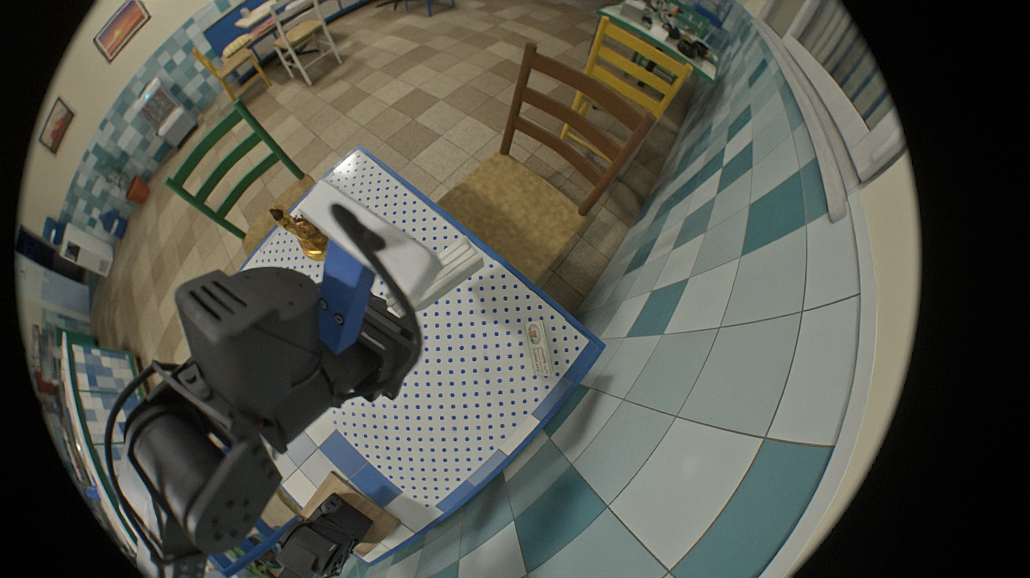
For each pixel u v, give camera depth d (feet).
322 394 0.462
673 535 0.351
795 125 0.706
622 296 2.526
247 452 0.231
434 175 4.617
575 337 1.433
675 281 1.650
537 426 1.289
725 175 1.650
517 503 1.204
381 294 1.534
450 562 0.977
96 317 3.640
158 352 3.537
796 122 0.694
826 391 0.193
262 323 0.273
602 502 0.747
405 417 1.316
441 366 1.405
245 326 0.250
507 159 2.937
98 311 3.736
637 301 2.092
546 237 2.645
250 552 0.841
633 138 1.681
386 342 0.613
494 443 1.263
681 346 1.122
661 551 0.328
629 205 4.384
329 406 0.488
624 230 4.234
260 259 1.621
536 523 0.918
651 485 0.623
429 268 0.410
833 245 0.344
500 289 1.530
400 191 1.743
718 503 0.318
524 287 1.530
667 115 5.224
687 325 1.188
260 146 5.154
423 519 1.104
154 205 4.973
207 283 0.280
